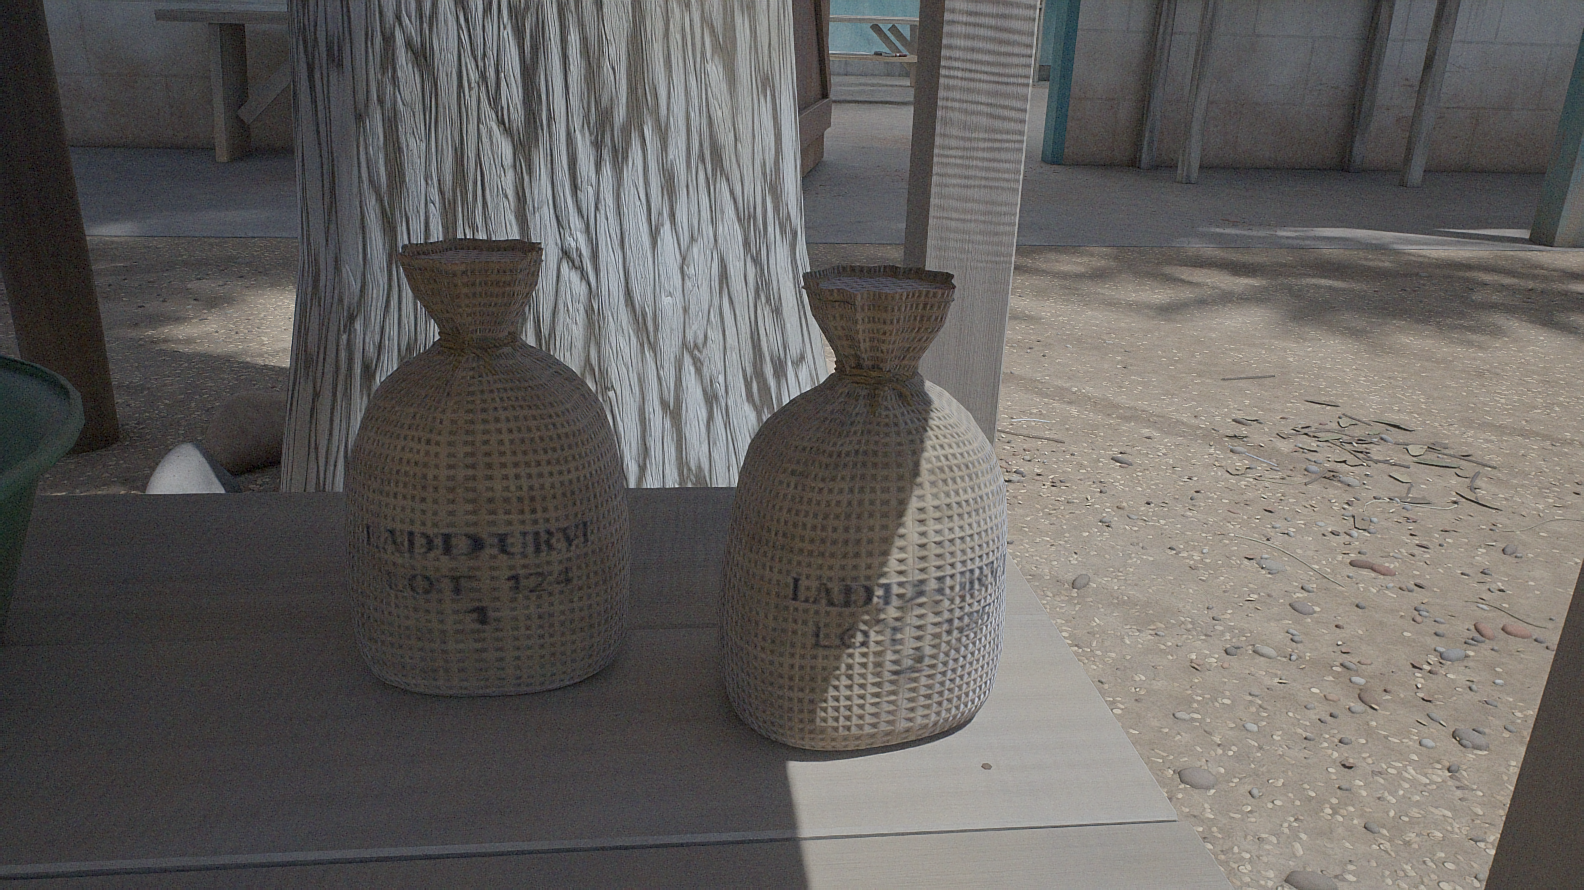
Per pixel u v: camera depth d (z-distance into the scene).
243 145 3.781
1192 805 0.837
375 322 1.031
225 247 2.491
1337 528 1.300
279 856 0.443
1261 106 4.252
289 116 3.909
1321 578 1.183
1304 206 3.490
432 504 0.501
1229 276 2.536
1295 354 1.966
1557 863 0.230
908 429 0.477
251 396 1.375
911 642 0.489
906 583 0.478
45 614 0.604
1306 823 0.822
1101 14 4.076
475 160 0.965
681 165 1.009
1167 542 1.252
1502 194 3.873
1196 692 0.977
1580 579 0.223
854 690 0.491
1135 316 2.176
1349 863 0.785
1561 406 1.743
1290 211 3.392
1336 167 4.364
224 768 0.490
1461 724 0.945
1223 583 1.166
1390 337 2.091
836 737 0.500
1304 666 1.018
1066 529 1.275
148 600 0.621
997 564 0.505
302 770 0.490
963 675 0.511
